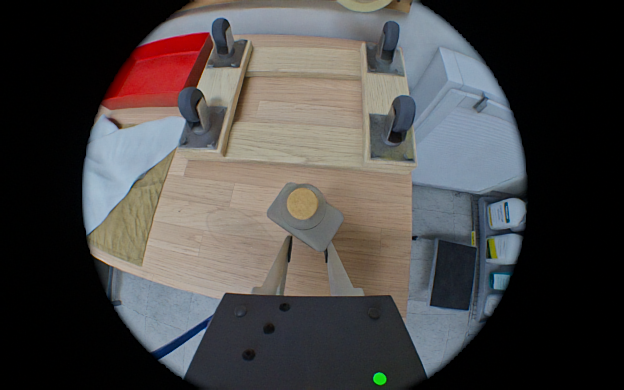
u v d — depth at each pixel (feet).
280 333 0.278
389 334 0.271
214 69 1.109
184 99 0.802
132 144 1.070
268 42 1.315
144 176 1.058
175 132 1.120
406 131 0.858
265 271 0.914
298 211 0.318
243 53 1.129
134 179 1.011
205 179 1.046
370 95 1.021
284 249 0.603
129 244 0.955
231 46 1.090
